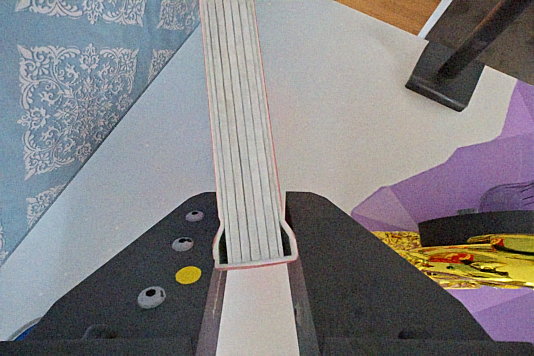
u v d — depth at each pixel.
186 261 0.076
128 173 0.270
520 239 0.109
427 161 0.273
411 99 0.293
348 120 0.286
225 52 0.097
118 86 0.261
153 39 0.270
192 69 0.305
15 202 0.226
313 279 0.070
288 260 0.077
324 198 0.111
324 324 0.058
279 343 0.228
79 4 0.193
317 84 0.299
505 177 0.268
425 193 0.264
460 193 0.264
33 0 0.168
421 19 1.469
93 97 0.242
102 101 0.253
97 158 0.275
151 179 0.269
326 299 0.064
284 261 0.077
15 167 0.211
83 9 0.197
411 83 0.287
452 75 0.281
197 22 0.317
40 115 0.208
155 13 0.256
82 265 0.246
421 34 0.787
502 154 0.275
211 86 0.094
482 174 0.269
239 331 0.231
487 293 0.238
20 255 0.249
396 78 0.301
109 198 0.263
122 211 0.260
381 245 0.083
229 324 0.232
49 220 0.257
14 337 0.183
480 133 0.282
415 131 0.282
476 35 0.241
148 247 0.082
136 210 0.260
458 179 0.268
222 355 0.226
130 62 0.259
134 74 0.271
